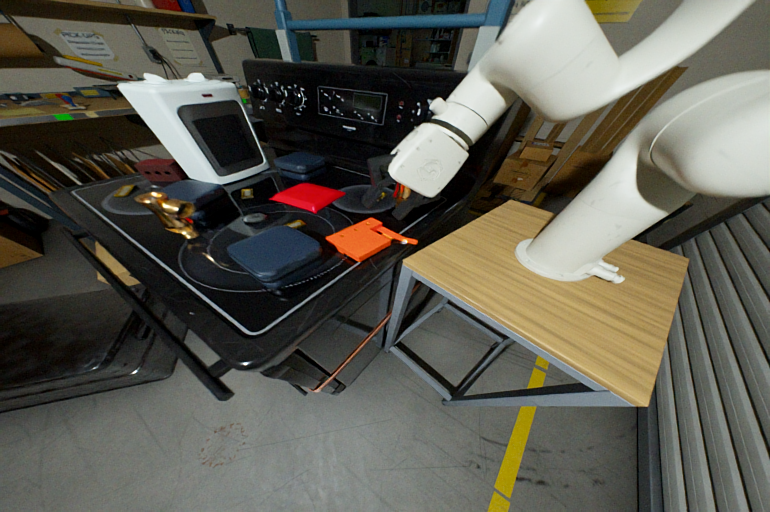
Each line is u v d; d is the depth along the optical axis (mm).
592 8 1653
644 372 269
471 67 436
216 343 263
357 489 729
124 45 1595
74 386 783
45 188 1319
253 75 645
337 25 519
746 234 1032
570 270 372
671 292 366
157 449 787
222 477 740
